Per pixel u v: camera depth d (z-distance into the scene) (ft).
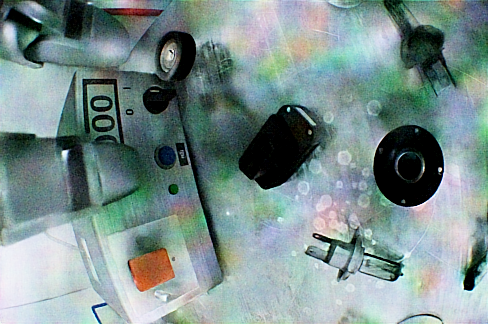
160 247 0.786
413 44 0.410
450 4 0.369
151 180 0.842
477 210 0.403
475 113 0.393
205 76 0.939
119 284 0.637
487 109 0.365
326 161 0.681
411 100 0.511
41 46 0.166
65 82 1.620
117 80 0.803
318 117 0.681
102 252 0.633
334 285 0.694
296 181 0.748
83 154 0.221
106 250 0.642
